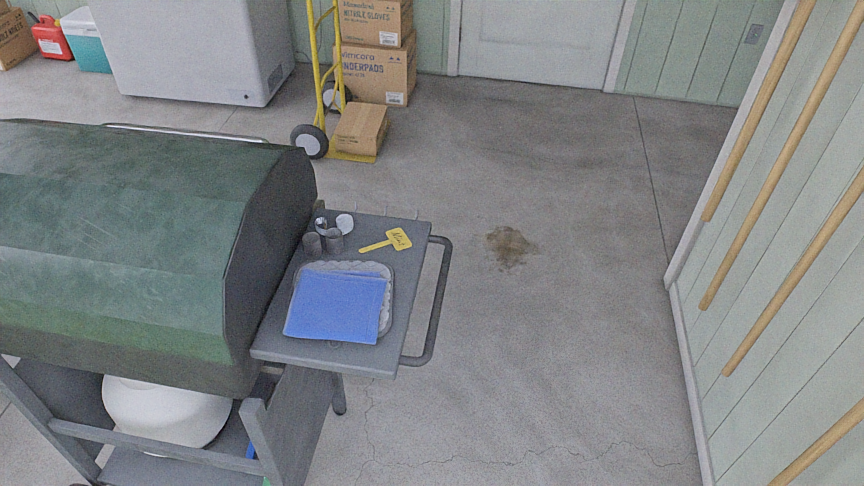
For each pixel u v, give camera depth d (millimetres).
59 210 889
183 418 1372
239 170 949
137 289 852
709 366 1771
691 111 3276
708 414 1726
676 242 2446
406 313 1019
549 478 1675
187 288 839
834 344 1146
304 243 1091
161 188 902
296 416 1344
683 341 2000
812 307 1247
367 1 2869
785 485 1112
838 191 1200
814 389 1194
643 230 2498
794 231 1367
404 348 2011
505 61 3390
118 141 1012
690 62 3191
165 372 1003
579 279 2273
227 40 2857
